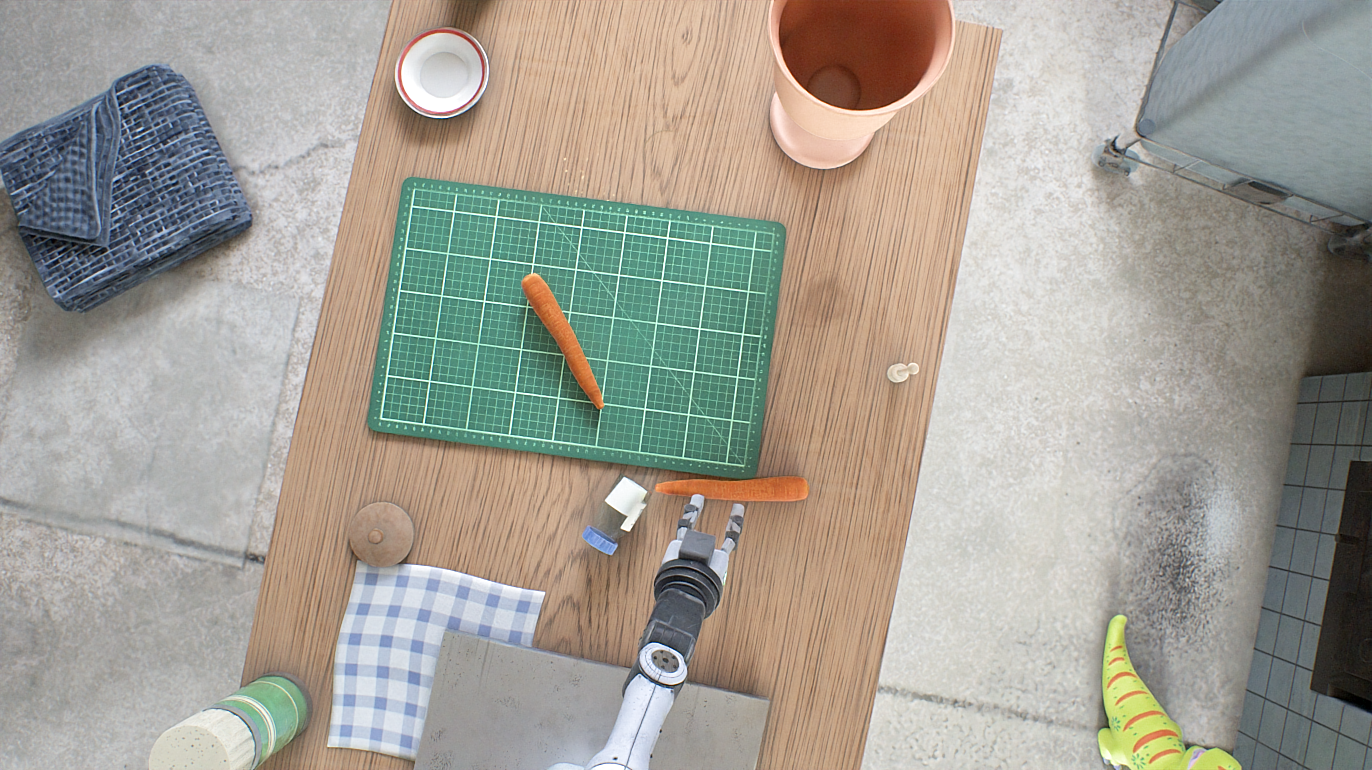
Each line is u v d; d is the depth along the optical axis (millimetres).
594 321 1277
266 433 1974
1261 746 1844
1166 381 1975
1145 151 2000
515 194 1286
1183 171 1998
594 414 1270
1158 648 1946
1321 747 1677
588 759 1234
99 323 1987
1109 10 2016
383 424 1270
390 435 1274
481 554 1266
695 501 1221
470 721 1237
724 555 1134
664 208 1284
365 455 1273
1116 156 1908
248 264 1993
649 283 1279
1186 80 1694
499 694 1239
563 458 1272
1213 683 1942
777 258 1280
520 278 1280
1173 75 1768
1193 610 1950
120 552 1962
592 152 1293
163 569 1960
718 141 1294
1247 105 1553
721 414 1270
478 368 1274
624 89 1298
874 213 1288
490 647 1242
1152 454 1967
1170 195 1995
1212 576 1953
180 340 1985
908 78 1123
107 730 1942
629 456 1267
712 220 1283
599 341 1275
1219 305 1983
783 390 1276
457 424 1270
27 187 1909
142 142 1898
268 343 1984
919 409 1274
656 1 1304
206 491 1968
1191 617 1949
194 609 1955
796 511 1268
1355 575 1668
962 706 1941
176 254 1944
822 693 1255
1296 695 1776
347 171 2002
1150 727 1822
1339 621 1700
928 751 1936
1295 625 1823
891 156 1292
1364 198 1712
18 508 1967
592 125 1295
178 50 2017
